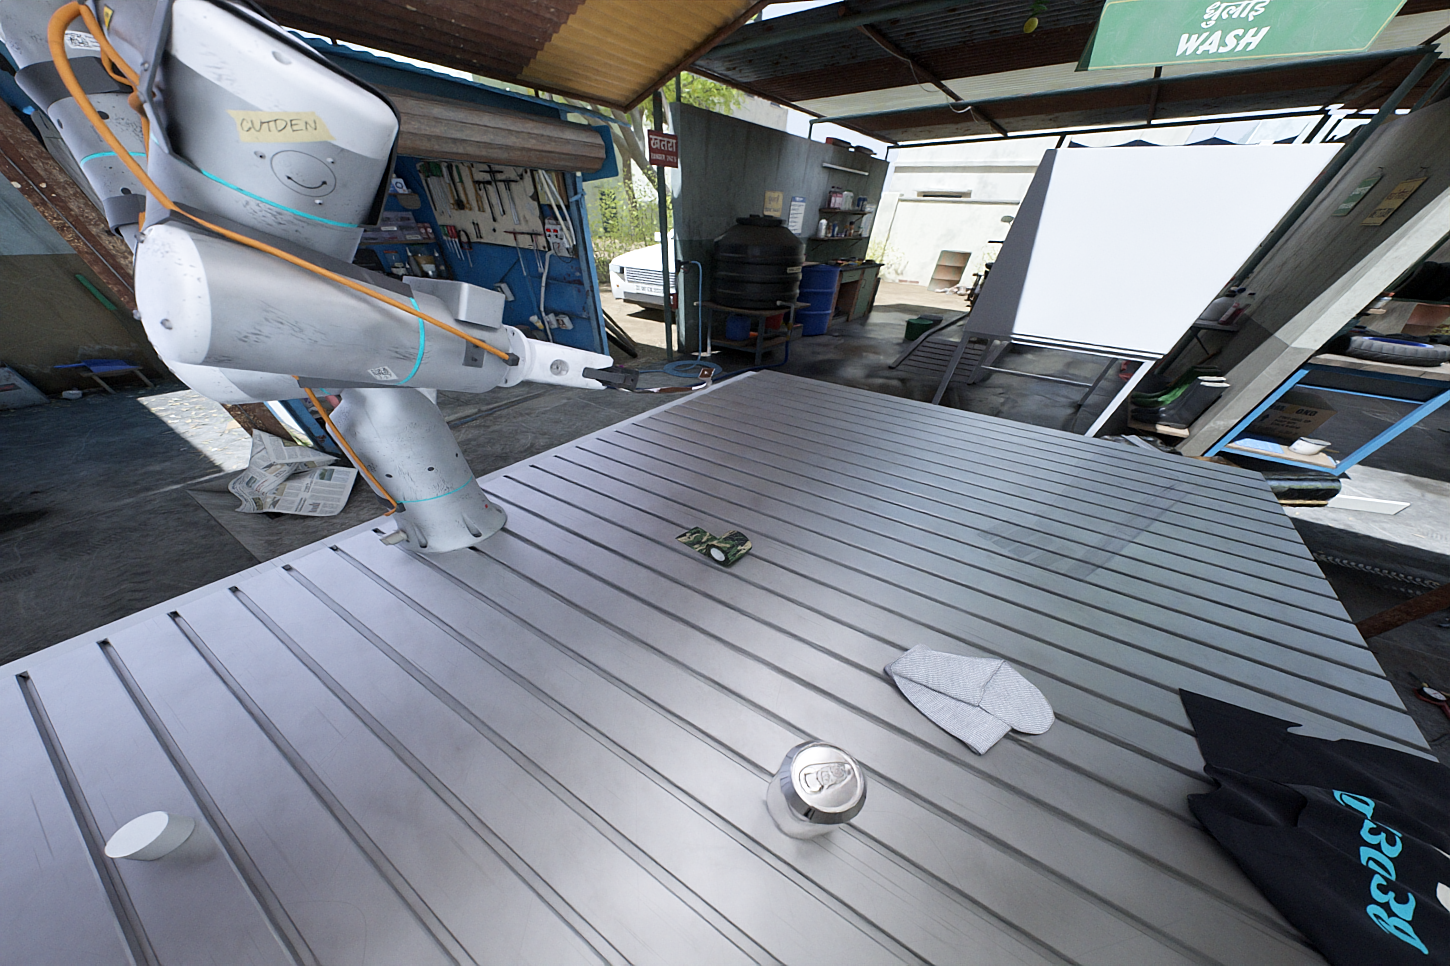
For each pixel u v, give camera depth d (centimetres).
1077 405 361.5
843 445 105.4
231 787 40.3
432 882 35.3
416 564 65.7
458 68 225.6
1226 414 254.0
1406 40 259.6
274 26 26.7
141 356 323.1
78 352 301.3
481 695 48.7
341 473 220.0
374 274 32.8
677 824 39.2
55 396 298.3
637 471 91.3
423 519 64.5
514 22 210.0
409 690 48.9
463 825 38.6
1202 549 76.3
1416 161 216.7
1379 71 299.9
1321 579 70.8
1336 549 207.4
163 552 175.9
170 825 35.9
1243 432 285.8
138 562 170.7
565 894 35.0
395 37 201.9
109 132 24.3
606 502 81.4
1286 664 56.4
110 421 270.8
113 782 40.3
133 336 307.2
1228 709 50.6
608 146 262.4
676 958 32.2
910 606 62.4
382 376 34.0
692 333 439.3
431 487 61.4
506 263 366.3
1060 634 59.2
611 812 39.8
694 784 42.0
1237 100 378.9
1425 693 139.9
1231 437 264.2
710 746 45.1
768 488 87.7
